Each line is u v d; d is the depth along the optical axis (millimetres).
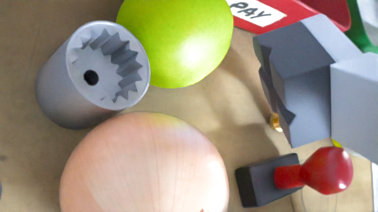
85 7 225
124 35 183
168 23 189
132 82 190
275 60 63
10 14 192
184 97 258
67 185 153
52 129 195
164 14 189
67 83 162
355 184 382
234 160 274
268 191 263
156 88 245
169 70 200
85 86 164
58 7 213
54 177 189
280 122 73
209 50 203
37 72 196
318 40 64
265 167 267
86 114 176
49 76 175
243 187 264
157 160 147
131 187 141
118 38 183
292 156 291
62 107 178
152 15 189
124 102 175
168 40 191
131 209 140
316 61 60
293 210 305
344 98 60
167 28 189
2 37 187
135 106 232
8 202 171
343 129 66
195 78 215
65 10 215
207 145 166
